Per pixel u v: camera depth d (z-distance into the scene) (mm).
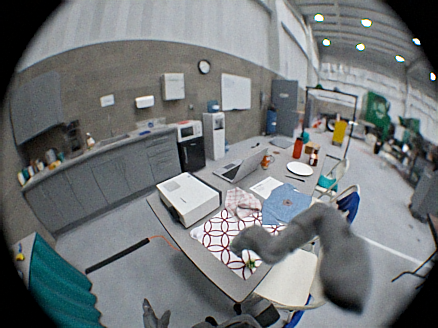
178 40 1726
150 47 1476
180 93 2115
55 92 607
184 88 2270
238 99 3406
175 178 769
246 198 710
